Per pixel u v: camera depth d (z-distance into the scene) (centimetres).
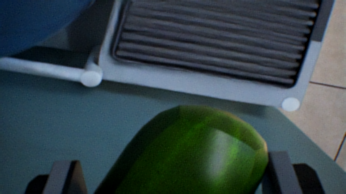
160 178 14.8
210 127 15.0
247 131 15.4
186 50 66.5
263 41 65.4
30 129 49.6
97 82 62.7
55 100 61.6
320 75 119.5
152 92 75.5
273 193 15.0
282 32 66.5
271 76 66.7
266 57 66.0
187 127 15.0
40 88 65.9
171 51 65.1
